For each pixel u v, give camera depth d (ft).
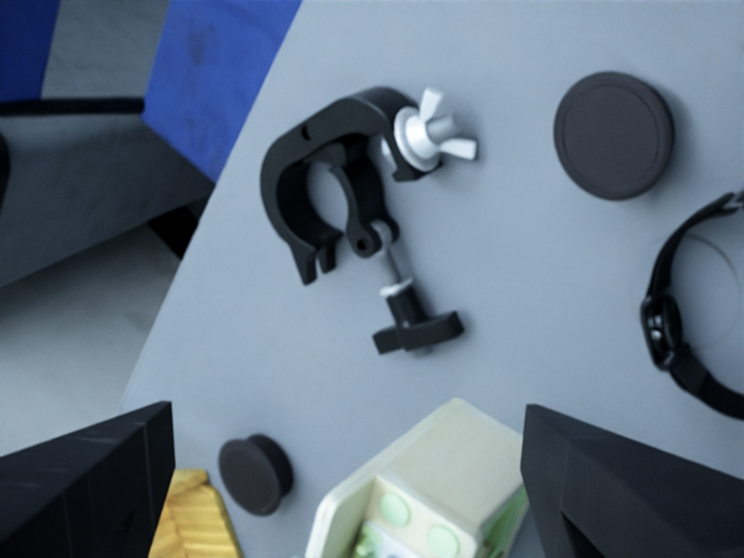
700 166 1.393
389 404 1.907
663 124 1.337
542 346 1.653
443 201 1.693
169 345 2.283
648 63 1.396
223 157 3.291
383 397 1.911
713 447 1.505
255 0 3.007
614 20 1.408
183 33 3.241
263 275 2.018
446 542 1.488
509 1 1.504
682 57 1.361
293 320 2.002
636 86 1.345
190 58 3.254
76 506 0.303
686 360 1.452
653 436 1.568
